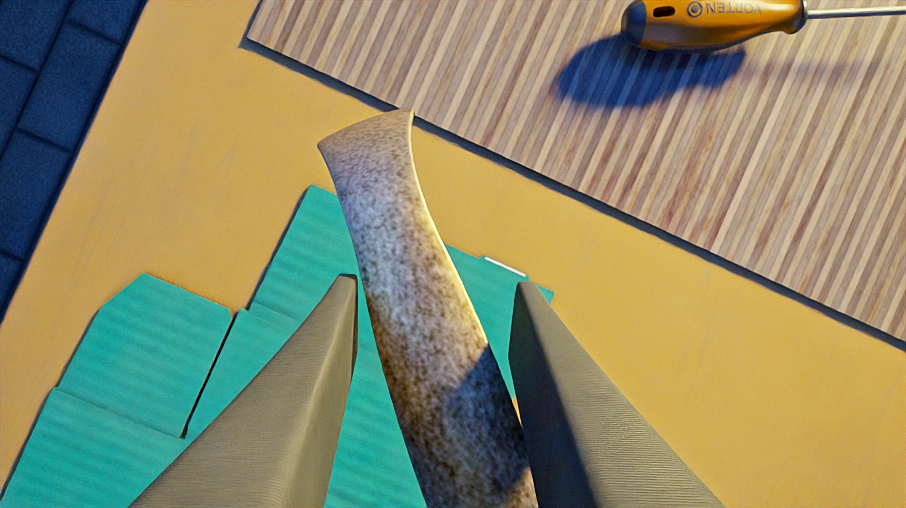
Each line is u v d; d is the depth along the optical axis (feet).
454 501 0.328
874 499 1.150
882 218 1.130
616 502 0.198
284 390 0.246
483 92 1.069
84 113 3.349
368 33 1.052
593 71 1.083
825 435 1.140
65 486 1.030
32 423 1.034
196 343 1.041
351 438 1.065
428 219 0.360
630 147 1.091
